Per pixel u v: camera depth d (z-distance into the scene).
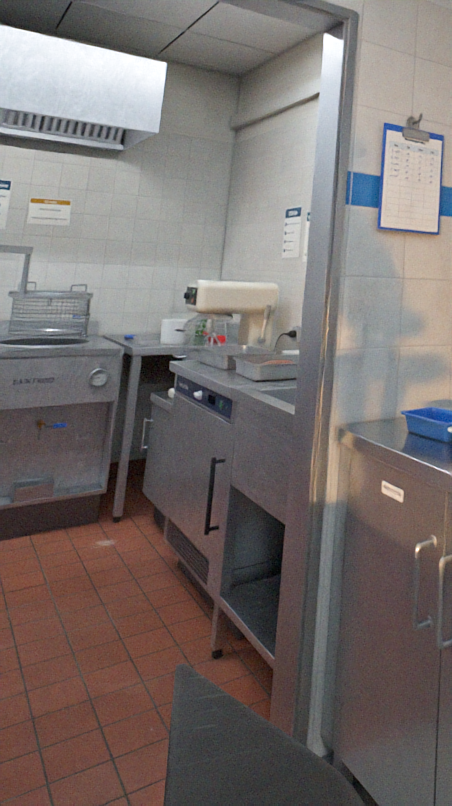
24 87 3.153
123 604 2.512
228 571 2.236
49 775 1.662
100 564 2.837
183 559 2.618
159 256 4.267
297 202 3.718
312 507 1.681
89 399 3.292
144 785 1.643
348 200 1.849
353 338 1.812
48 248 3.876
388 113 1.969
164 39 4.037
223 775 0.073
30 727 1.830
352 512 1.656
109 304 4.051
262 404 2.131
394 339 1.898
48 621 2.371
